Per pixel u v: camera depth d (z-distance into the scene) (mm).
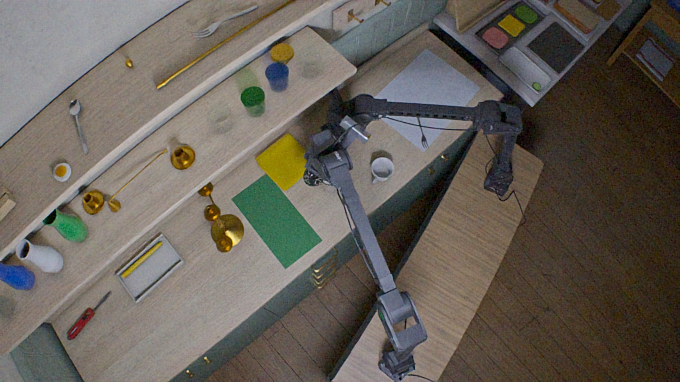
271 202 1524
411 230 2380
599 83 2789
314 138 1085
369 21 1451
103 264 967
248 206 1518
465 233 1643
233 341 1669
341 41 1428
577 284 2259
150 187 1040
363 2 1304
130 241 990
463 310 1536
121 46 805
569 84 2771
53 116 741
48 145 718
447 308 1539
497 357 2122
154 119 739
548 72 1708
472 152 1770
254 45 794
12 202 662
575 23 1802
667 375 2029
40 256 866
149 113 740
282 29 810
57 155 710
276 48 1146
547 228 2385
